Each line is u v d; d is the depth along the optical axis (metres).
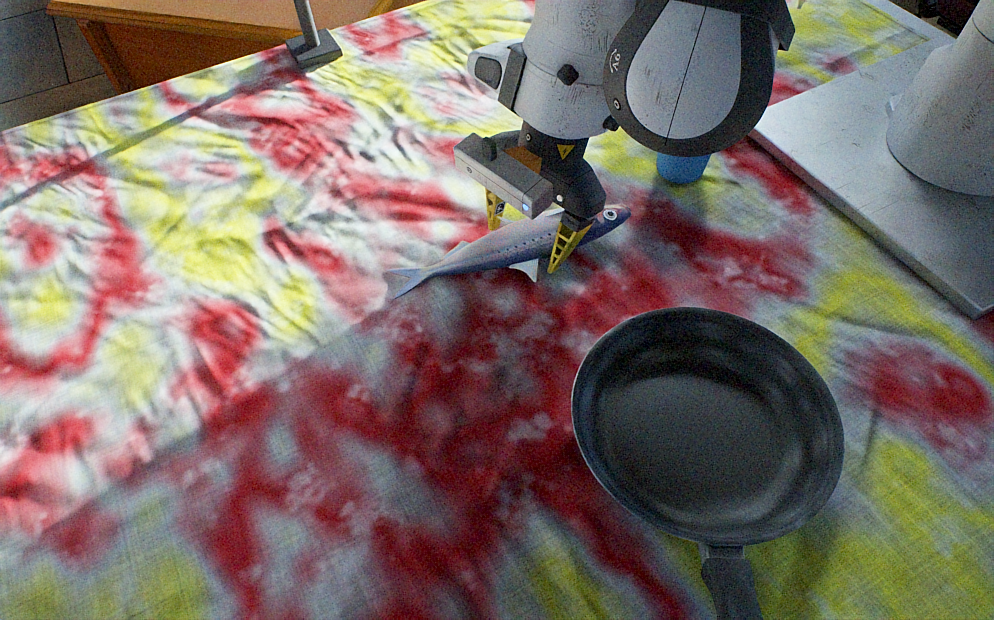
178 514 0.526
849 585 0.476
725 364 0.580
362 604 0.481
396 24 0.933
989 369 0.575
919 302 0.620
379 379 0.593
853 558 0.487
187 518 0.524
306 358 0.609
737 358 0.578
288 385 0.592
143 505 0.532
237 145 0.791
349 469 0.543
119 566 0.504
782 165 0.736
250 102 0.839
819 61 0.846
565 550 0.498
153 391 0.594
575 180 0.569
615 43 0.405
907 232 0.649
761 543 0.496
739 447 0.537
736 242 0.672
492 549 0.501
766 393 0.562
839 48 0.860
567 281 0.650
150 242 0.702
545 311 0.630
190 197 0.741
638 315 0.574
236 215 0.721
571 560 0.494
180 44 1.317
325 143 0.787
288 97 0.843
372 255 0.680
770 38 0.378
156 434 0.569
